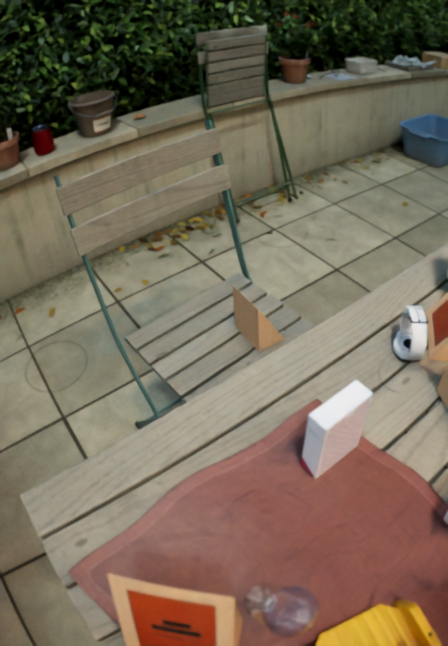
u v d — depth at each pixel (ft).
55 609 3.108
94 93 5.878
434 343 1.902
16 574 3.325
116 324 5.696
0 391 4.946
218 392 1.844
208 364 3.086
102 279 6.403
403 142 9.055
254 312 2.949
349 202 7.643
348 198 7.763
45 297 6.194
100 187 2.829
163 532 1.402
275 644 1.097
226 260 6.543
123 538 1.388
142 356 3.178
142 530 1.409
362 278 6.089
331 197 7.793
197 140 3.148
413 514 1.378
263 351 3.145
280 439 1.658
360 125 8.688
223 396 1.828
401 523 1.361
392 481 1.484
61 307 6.008
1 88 5.579
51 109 6.433
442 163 8.702
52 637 2.906
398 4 9.170
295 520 1.416
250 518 1.431
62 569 1.299
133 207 3.013
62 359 5.291
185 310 3.497
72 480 1.562
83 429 4.543
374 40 9.435
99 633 1.135
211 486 1.529
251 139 7.332
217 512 1.448
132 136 5.956
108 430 4.527
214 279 6.236
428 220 7.172
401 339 1.935
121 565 1.316
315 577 1.248
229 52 5.905
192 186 3.242
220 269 6.395
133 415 4.659
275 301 3.514
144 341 3.278
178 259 6.633
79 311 5.923
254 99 6.775
